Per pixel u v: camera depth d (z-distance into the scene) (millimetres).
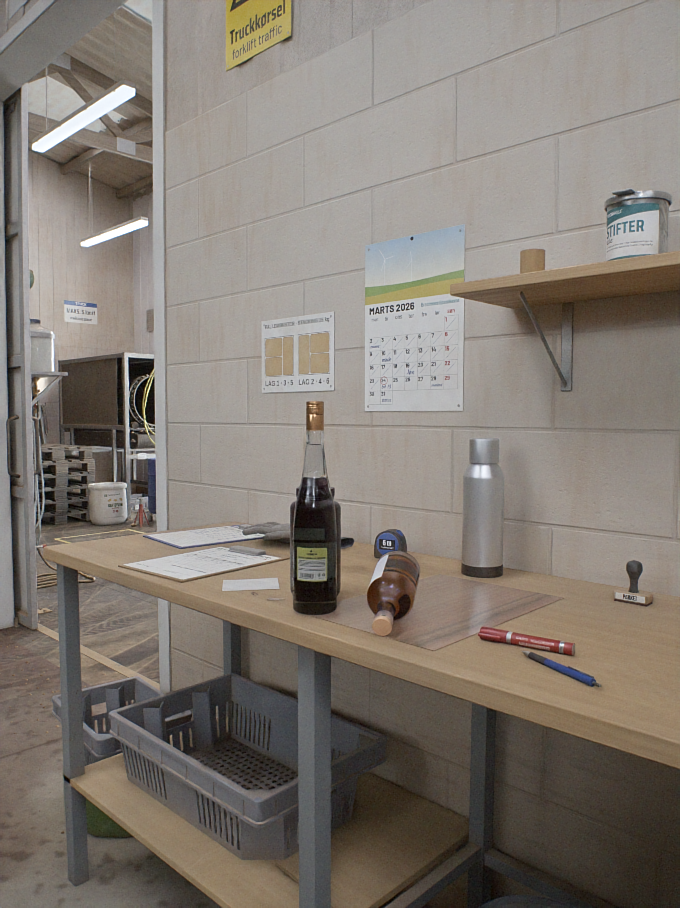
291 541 1248
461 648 996
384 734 1814
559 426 1442
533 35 1438
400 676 959
